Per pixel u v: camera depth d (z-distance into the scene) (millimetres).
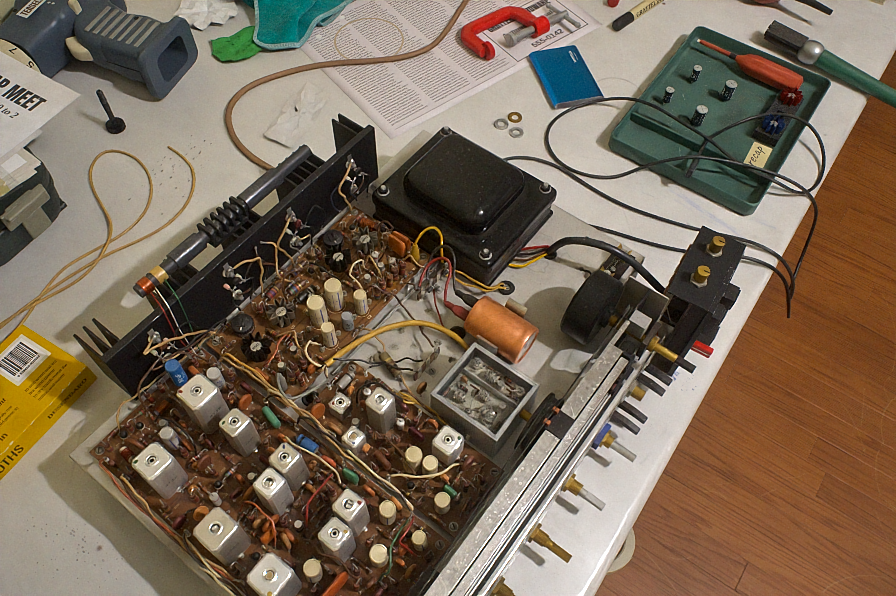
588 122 730
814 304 1501
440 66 769
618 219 666
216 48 772
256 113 727
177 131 712
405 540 450
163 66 738
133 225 648
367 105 736
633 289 518
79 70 755
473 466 477
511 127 725
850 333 1466
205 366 511
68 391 547
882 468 1317
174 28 707
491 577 447
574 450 488
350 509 423
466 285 550
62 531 508
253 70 760
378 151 704
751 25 816
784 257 1563
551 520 520
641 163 697
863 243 1587
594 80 752
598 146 713
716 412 1368
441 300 552
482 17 798
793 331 1466
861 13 832
